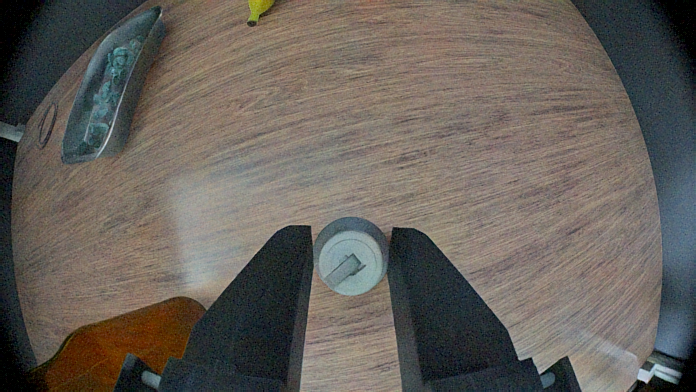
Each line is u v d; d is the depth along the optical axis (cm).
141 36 20.7
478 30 21.0
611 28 17.4
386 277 18.7
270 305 7.6
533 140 19.6
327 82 20.3
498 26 21.1
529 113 19.9
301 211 19.3
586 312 17.7
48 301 18.3
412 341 7.0
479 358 6.0
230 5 21.9
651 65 13.0
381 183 19.4
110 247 19.2
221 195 19.5
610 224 18.6
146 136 20.3
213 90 20.6
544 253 18.6
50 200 20.1
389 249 12.0
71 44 19.0
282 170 19.6
